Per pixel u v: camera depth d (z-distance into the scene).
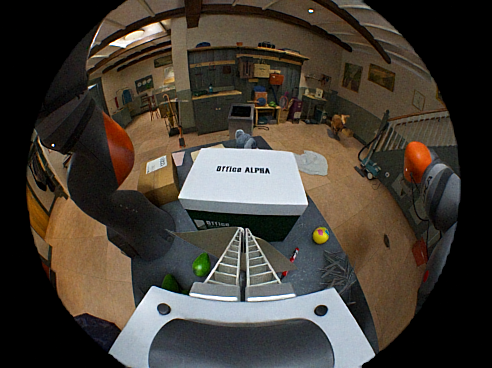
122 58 1.823
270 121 2.984
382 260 0.871
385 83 1.320
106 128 0.160
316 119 3.499
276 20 1.353
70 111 0.054
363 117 2.506
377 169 1.665
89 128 0.114
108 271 0.786
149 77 3.798
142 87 3.971
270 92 2.745
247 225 0.386
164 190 0.531
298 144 2.457
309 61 2.245
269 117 3.192
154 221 0.394
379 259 0.896
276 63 2.220
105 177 0.197
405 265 0.649
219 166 0.389
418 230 0.813
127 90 3.440
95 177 0.173
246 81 2.429
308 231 0.498
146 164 0.616
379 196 1.561
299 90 2.851
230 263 0.097
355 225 1.275
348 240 1.159
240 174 0.367
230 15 1.172
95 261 0.793
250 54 1.975
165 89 4.448
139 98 4.268
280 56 2.059
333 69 2.431
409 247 0.798
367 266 0.891
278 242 0.474
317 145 2.485
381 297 0.545
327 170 1.959
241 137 0.630
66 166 1.076
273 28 1.530
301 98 3.036
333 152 2.350
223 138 2.533
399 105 1.242
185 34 1.247
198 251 0.446
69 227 0.919
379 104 1.827
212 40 1.574
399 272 0.637
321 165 2.016
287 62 2.223
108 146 0.178
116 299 0.593
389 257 0.857
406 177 0.233
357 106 2.542
